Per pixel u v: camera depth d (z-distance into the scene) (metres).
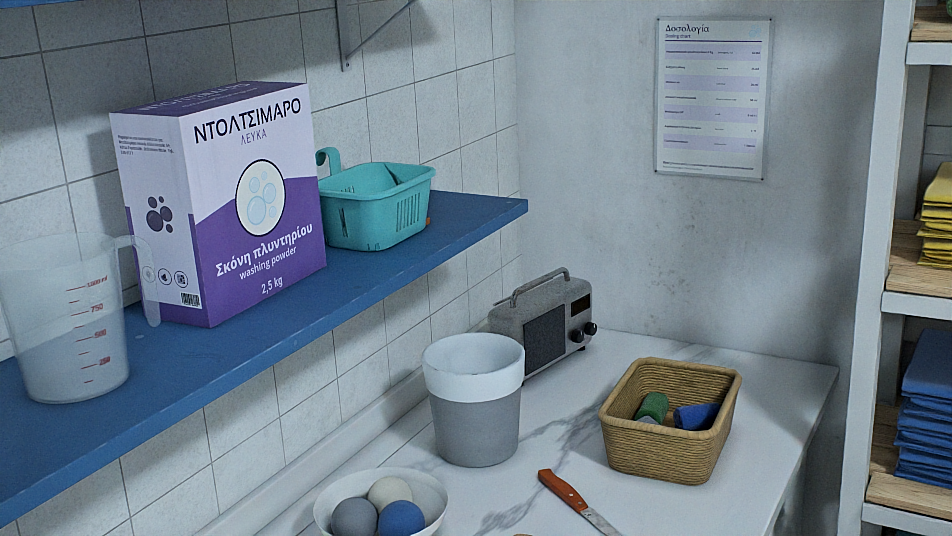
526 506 1.523
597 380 1.925
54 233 1.130
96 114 1.161
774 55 1.822
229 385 1.035
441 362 1.704
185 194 1.097
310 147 1.280
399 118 1.723
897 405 1.832
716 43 1.861
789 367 1.941
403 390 1.810
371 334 1.728
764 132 1.870
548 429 1.749
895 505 1.545
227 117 1.133
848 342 1.924
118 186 1.202
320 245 1.324
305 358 1.570
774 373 1.919
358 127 1.620
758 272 1.968
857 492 1.561
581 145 2.070
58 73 1.110
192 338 1.123
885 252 1.424
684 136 1.949
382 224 1.375
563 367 1.988
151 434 0.947
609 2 1.943
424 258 1.354
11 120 1.066
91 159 1.163
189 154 1.085
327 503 1.483
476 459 1.628
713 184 1.956
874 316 1.461
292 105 1.237
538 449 1.685
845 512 1.582
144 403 0.972
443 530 1.473
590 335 2.024
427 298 1.882
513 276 2.202
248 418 1.467
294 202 1.263
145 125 1.091
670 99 1.939
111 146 1.186
